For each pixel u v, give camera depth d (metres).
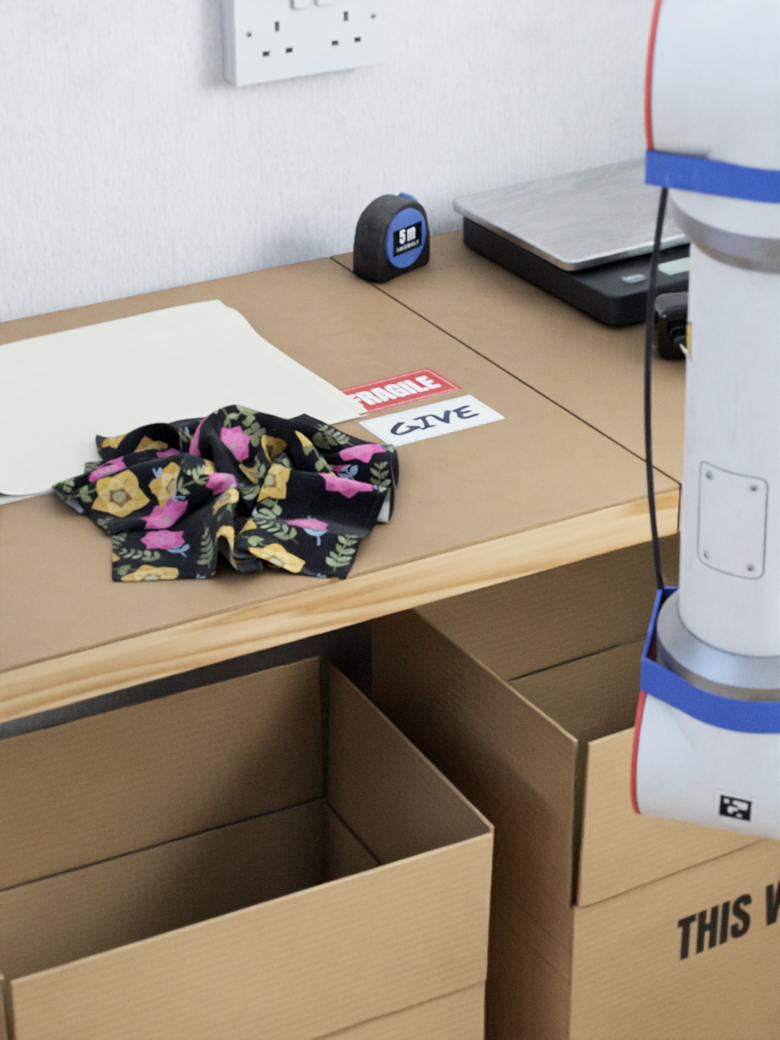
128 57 1.938
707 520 1.248
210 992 1.745
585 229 2.000
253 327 1.927
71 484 1.617
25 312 1.985
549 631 2.215
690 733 1.315
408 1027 1.870
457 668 1.964
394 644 2.058
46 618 1.487
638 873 1.907
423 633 2.004
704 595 1.276
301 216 2.085
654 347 1.886
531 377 1.832
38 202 1.950
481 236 2.061
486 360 1.863
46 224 1.962
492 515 1.616
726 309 1.171
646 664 1.318
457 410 1.775
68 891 2.026
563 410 1.775
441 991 1.865
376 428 1.746
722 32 1.084
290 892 2.148
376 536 1.588
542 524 1.608
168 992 1.725
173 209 2.017
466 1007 1.892
